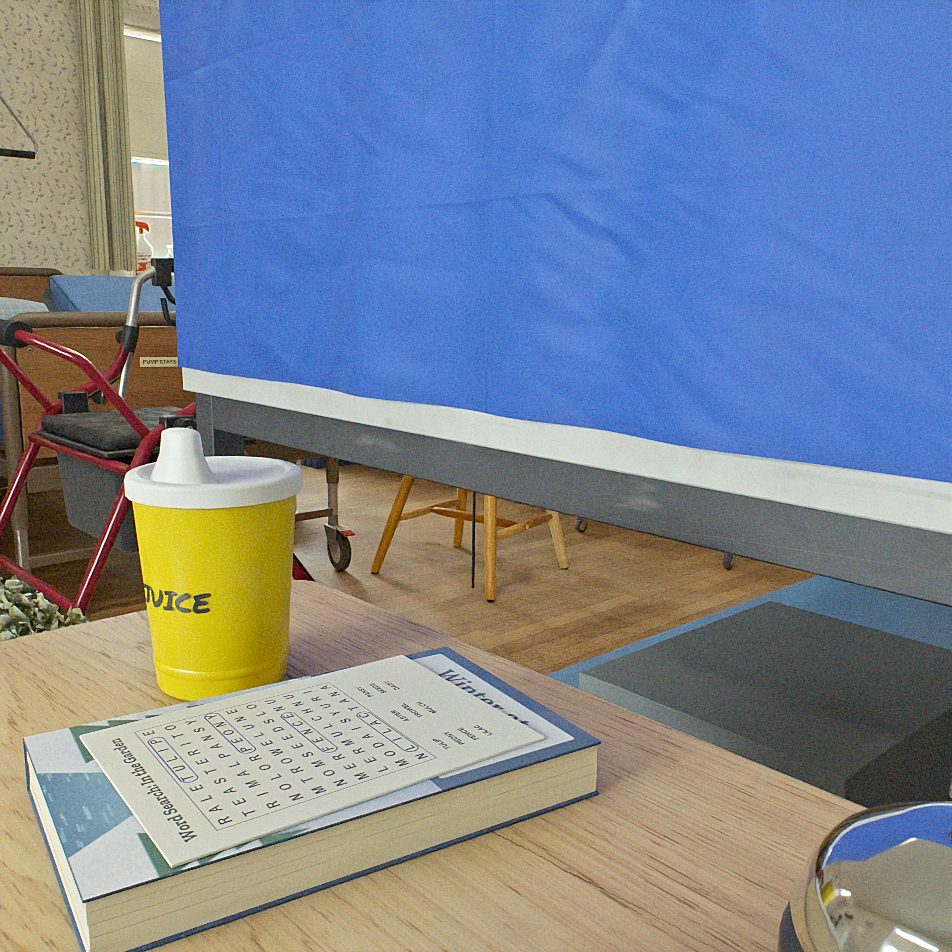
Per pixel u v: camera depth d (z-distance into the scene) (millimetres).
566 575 2882
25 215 4268
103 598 2612
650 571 2936
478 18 673
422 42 707
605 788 349
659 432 582
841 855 241
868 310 481
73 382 2320
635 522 639
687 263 553
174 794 298
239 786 303
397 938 267
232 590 403
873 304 479
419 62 711
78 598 1590
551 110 621
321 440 917
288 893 283
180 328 1081
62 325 2279
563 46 608
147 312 2417
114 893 253
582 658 2229
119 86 4374
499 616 2510
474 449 752
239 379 1003
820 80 482
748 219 519
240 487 392
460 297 722
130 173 4446
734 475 566
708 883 293
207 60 955
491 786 318
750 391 531
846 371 494
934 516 482
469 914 277
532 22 625
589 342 629
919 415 472
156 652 421
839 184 482
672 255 563
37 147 3467
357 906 280
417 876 295
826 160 485
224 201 959
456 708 362
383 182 754
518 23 638
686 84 545
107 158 4388
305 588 578
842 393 497
